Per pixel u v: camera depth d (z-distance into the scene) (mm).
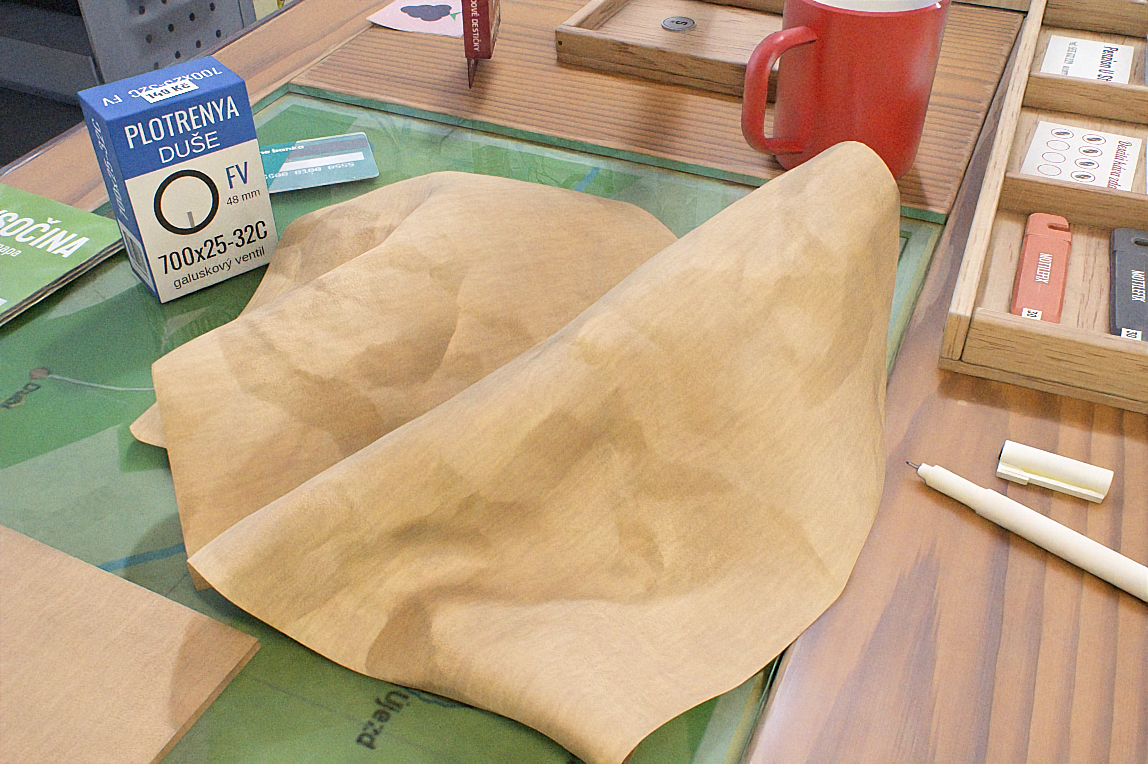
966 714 345
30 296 519
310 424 399
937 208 578
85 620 372
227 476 386
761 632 369
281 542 339
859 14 532
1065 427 446
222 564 335
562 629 348
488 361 446
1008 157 560
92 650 362
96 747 335
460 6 799
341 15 792
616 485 379
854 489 399
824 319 388
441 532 366
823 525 384
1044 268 512
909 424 449
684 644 363
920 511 411
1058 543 388
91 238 554
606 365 362
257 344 392
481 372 444
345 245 493
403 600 365
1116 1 721
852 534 394
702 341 367
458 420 351
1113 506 412
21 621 372
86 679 354
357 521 345
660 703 328
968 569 390
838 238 390
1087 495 412
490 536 374
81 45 1858
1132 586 375
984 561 392
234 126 498
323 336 401
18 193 589
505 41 753
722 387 370
